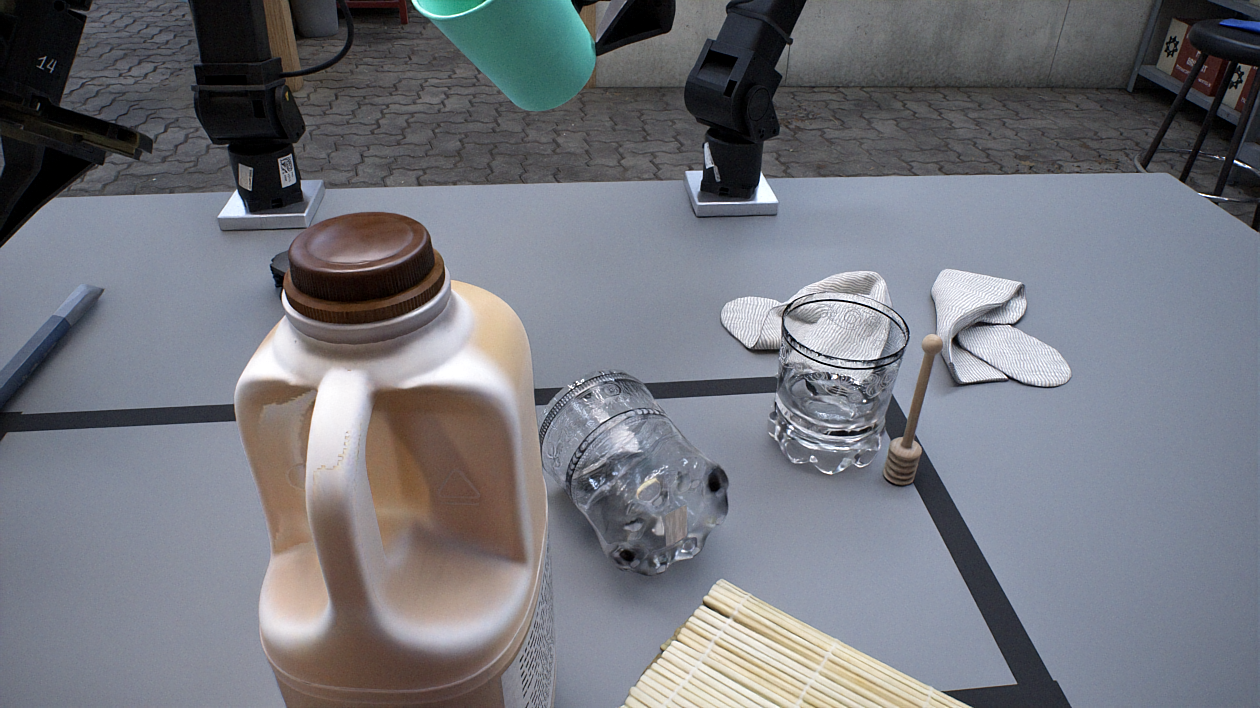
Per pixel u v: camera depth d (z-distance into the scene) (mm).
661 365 655
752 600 458
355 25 4418
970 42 3648
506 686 292
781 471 559
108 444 564
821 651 430
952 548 505
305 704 279
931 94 3658
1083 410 620
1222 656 443
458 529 291
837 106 3488
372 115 3271
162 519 509
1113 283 780
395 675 265
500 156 2947
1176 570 493
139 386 617
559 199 902
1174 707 418
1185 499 543
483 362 261
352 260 236
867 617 462
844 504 534
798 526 518
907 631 455
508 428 266
